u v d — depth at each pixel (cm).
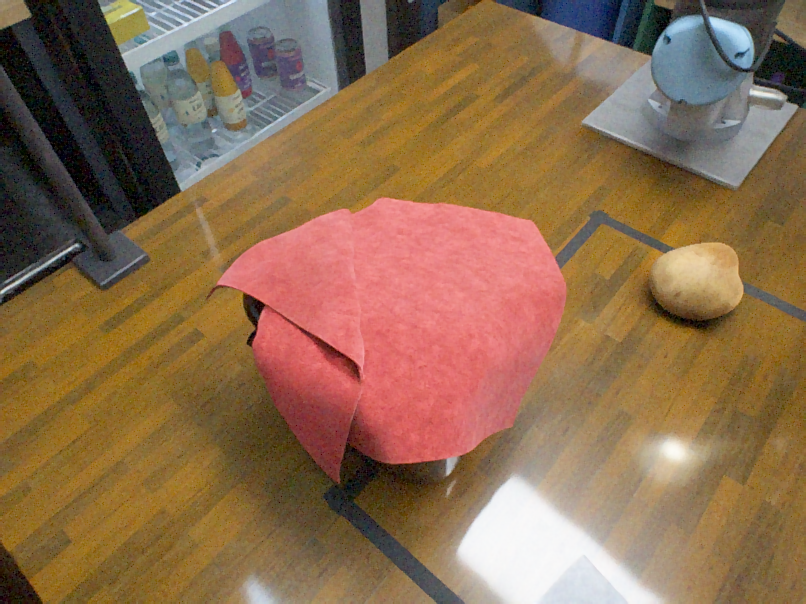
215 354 56.4
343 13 123.5
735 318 57.2
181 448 50.5
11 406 53.5
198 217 68.4
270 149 76.0
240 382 54.4
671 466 48.2
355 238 42.0
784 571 43.0
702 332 56.3
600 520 45.7
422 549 44.7
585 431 50.3
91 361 56.3
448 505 46.7
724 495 46.6
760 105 70.8
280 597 42.9
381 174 72.2
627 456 48.8
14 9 84.5
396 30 215.2
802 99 175.7
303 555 44.7
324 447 38.2
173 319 59.2
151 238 66.5
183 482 48.6
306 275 38.0
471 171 72.1
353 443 37.7
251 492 47.9
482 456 49.2
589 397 52.3
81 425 52.1
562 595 41.9
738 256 62.1
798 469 47.7
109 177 110.4
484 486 47.6
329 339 34.8
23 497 48.2
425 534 45.4
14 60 113.4
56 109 97.5
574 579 42.2
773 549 44.0
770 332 56.0
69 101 97.6
